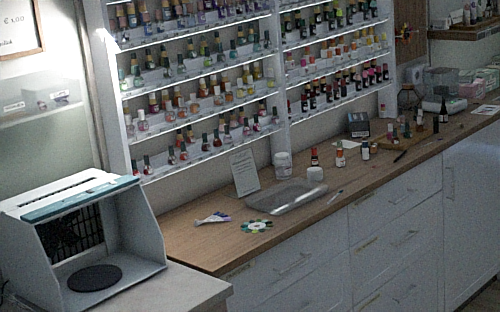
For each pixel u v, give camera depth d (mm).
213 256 2103
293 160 2837
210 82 2501
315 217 2321
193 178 2530
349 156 2818
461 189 3067
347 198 2434
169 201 2465
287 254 2278
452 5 3679
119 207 2130
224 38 2540
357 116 3062
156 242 2049
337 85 2927
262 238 2187
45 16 2053
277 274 2257
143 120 2240
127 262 2095
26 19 2000
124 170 2213
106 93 2160
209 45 2494
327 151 2901
